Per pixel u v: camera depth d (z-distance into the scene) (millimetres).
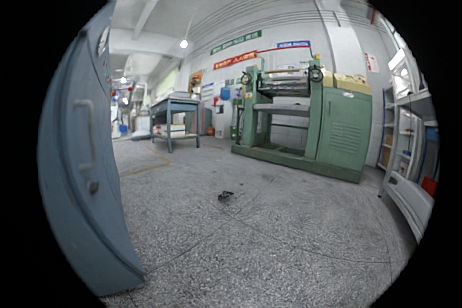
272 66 2137
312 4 793
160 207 515
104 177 212
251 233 433
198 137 1870
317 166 1026
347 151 811
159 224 405
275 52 1982
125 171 817
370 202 483
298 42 1589
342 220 423
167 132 1438
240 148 1567
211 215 527
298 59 1755
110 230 115
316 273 205
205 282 208
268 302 142
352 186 756
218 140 2729
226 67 2862
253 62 2367
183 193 677
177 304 106
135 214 411
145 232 336
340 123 813
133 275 97
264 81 1325
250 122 1444
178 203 578
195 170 1035
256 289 193
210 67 3222
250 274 250
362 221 359
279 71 1108
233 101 2755
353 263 169
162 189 680
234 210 577
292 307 106
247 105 1410
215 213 544
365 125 650
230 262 295
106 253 66
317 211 537
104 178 210
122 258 100
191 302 127
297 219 500
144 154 1377
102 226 90
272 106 1223
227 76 2912
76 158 62
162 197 600
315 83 882
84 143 97
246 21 2035
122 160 1064
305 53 1616
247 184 854
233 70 2754
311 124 1021
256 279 230
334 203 581
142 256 226
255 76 1291
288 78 1145
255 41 2147
